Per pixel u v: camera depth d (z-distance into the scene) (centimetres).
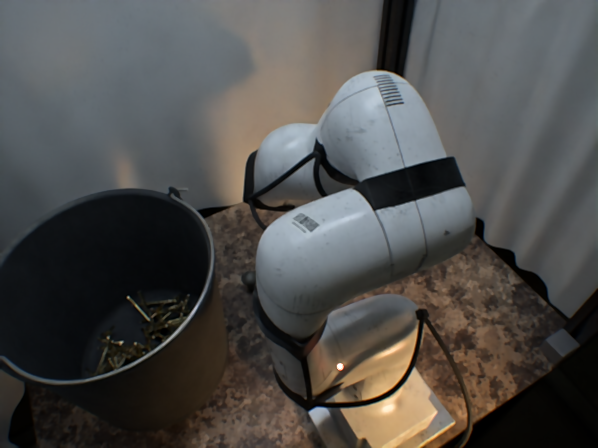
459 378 50.1
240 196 99.6
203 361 63.9
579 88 62.4
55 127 69.9
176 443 69.9
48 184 75.7
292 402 73.0
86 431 71.5
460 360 76.2
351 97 34.9
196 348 59.6
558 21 62.5
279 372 45.0
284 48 82.1
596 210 68.3
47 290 68.6
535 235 80.1
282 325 34.7
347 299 33.3
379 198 32.3
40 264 66.4
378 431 61.0
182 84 76.1
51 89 65.9
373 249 31.5
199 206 99.5
